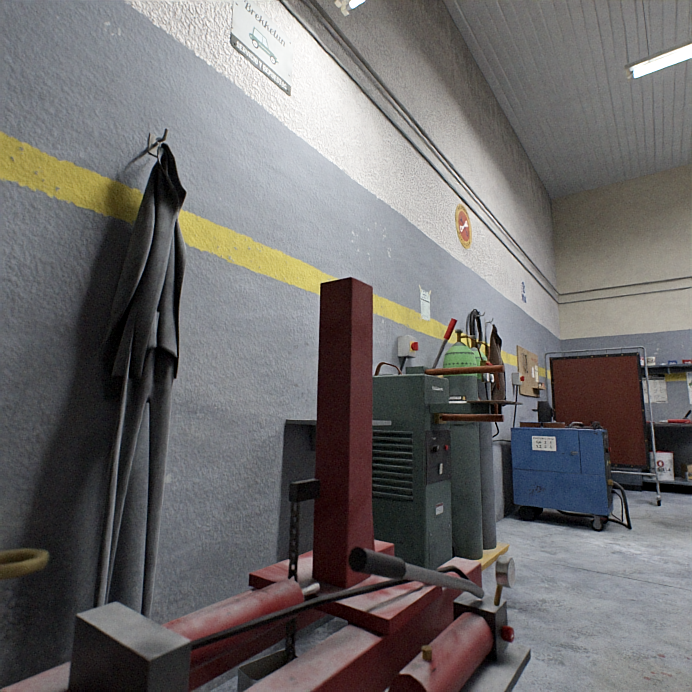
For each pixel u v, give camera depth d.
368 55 2.708
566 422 5.564
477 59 4.551
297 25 2.148
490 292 4.331
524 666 0.875
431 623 0.950
